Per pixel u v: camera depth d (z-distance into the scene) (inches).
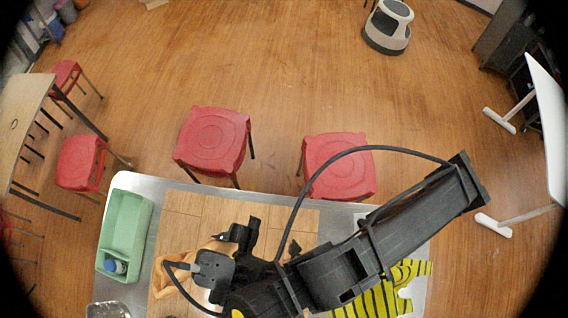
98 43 81.24
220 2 88.32
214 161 42.50
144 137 64.38
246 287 10.33
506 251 51.85
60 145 62.78
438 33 87.00
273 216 28.39
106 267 21.77
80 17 91.84
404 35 70.83
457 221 56.54
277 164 62.25
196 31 81.03
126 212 27.68
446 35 87.16
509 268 49.48
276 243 27.19
